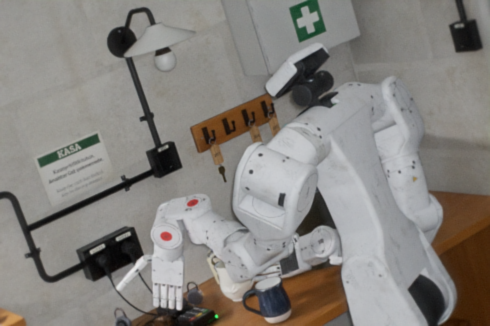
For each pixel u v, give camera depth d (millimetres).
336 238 2678
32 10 2846
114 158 2997
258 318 2767
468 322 3089
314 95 2165
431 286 2288
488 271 3239
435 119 3224
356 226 2213
